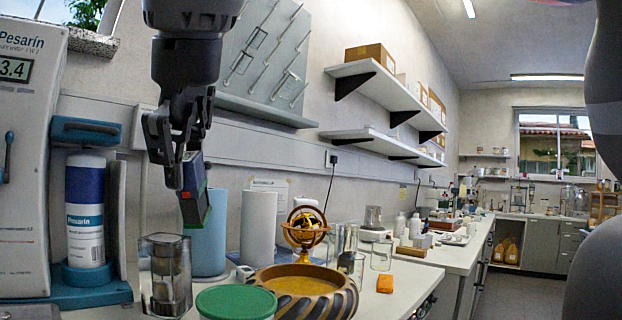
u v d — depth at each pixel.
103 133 0.425
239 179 0.978
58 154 0.445
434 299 0.794
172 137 0.259
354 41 1.557
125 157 0.648
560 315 1.841
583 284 0.228
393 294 0.644
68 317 0.311
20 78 0.247
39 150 0.298
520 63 2.992
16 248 0.259
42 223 0.309
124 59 0.609
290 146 1.117
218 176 0.906
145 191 0.639
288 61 1.104
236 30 0.882
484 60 3.182
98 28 0.555
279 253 0.965
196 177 0.303
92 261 0.417
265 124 1.061
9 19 0.201
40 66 0.277
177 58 0.214
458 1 2.109
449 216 1.770
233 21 0.236
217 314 0.330
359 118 1.635
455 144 4.194
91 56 0.529
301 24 1.148
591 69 0.181
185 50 0.212
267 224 0.791
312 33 1.246
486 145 4.173
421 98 1.821
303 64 1.180
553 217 2.893
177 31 0.205
